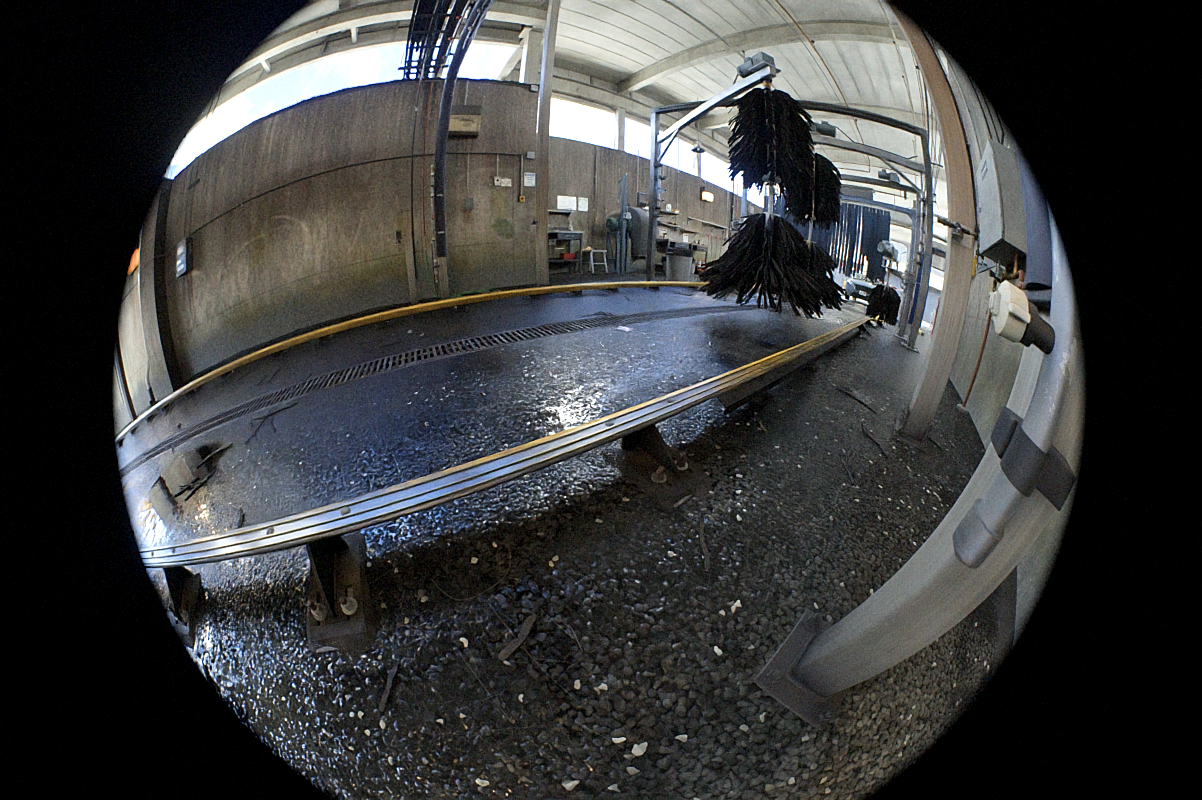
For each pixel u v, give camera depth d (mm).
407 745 107
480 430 739
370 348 1409
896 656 91
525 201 3330
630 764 137
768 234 1708
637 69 3774
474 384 987
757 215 1786
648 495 555
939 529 117
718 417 822
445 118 1647
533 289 2554
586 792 99
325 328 1599
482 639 285
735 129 1581
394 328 1822
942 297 473
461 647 267
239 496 337
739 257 1864
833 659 156
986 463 78
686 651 279
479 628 299
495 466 462
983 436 542
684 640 295
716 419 812
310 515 292
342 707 110
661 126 5695
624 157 5445
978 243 608
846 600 287
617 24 2233
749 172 1526
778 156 1446
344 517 312
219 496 292
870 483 520
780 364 946
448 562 390
